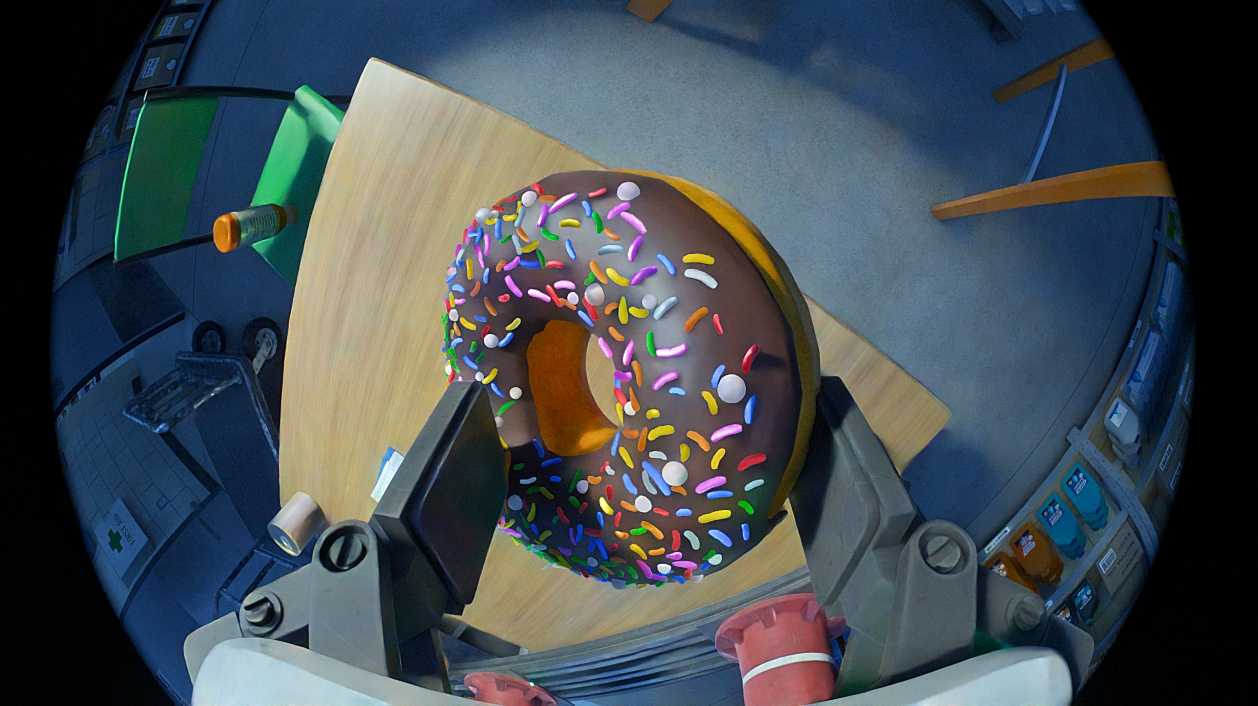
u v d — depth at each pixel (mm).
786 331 66
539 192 85
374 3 891
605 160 1057
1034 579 1331
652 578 79
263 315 1335
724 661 605
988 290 1061
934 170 958
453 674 728
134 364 1625
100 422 1202
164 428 753
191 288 1332
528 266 85
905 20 797
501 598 638
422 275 434
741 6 861
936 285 1082
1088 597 686
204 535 1521
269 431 1189
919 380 1201
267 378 1451
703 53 926
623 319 70
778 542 533
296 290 455
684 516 67
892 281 1096
